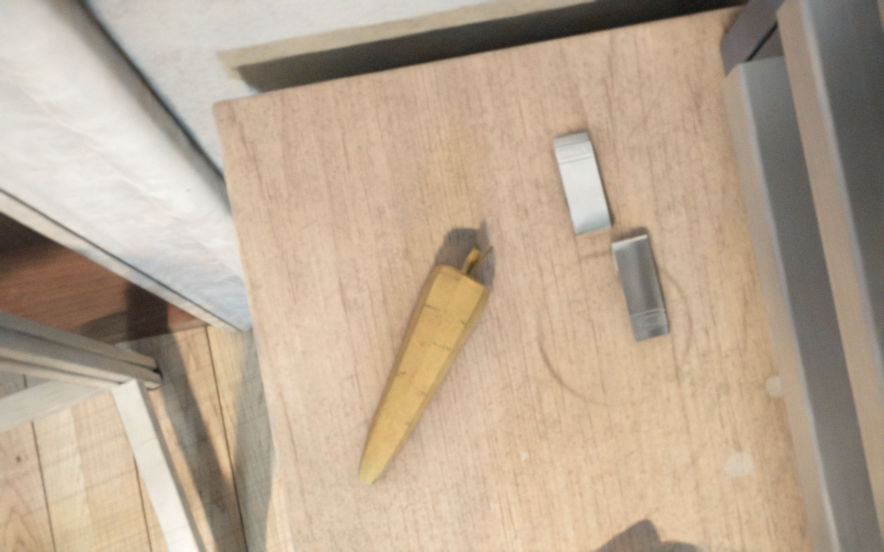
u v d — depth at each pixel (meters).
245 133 0.529
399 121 0.530
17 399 1.258
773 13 0.456
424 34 0.570
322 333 0.526
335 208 0.528
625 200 0.531
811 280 0.418
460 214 0.530
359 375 0.526
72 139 0.582
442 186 0.530
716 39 0.535
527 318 0.528
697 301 0.531
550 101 0.532
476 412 0.526
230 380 1.403
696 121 0.534
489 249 0.510
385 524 0.524
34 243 1.403
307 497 0.523
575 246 0.530
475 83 0.532
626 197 0.532
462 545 0.524
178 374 1.401
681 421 0.528
